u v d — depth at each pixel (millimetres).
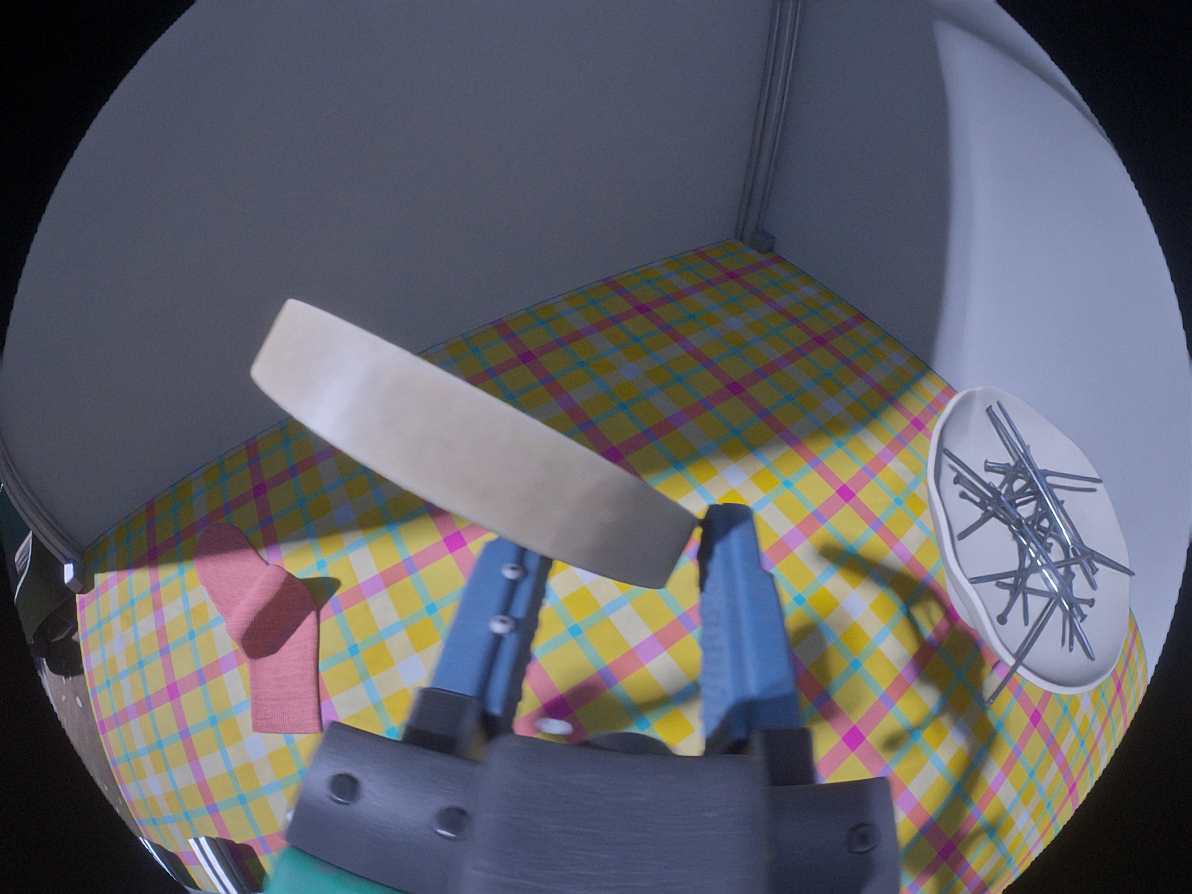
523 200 472
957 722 288
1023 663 231
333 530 396
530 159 439
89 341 255
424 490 65
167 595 338
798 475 441
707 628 90
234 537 380
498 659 72
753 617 80
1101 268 266
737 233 700
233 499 410
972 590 244
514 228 491
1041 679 199
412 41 285
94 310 245
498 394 496
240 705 291
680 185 575
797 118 523
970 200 386
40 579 521
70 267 197
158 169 220
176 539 376
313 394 67
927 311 513
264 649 318
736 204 659
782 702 66
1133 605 303
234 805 235
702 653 89
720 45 432
